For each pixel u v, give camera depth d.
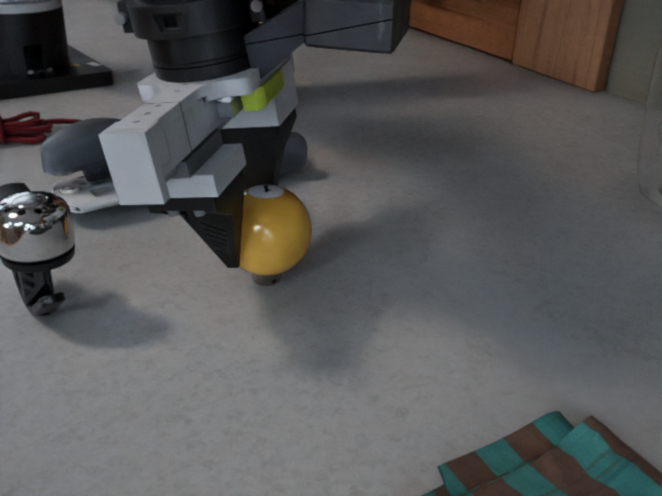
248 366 0.355
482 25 0.964
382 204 0.531
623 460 0.287
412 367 0.359
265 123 0.411
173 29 0.334
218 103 0.353
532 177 0.589
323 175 0.575
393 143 0.648
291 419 0.322
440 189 0.560
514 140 0.669
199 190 0.336
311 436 0.313
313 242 0.473
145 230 0.479
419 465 0.300
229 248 0.385
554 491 0.279
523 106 0.767
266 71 0.354
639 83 0.793
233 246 0.383
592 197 0.558
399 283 0.431
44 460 0.295
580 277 0.446
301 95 0.771
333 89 0.796
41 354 0.356
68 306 0.395
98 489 0.282
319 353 0.366
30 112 0.615
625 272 0.454
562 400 0.341
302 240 0.401
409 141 0.655
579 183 0.582
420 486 0.290
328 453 0.304
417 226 0.500
